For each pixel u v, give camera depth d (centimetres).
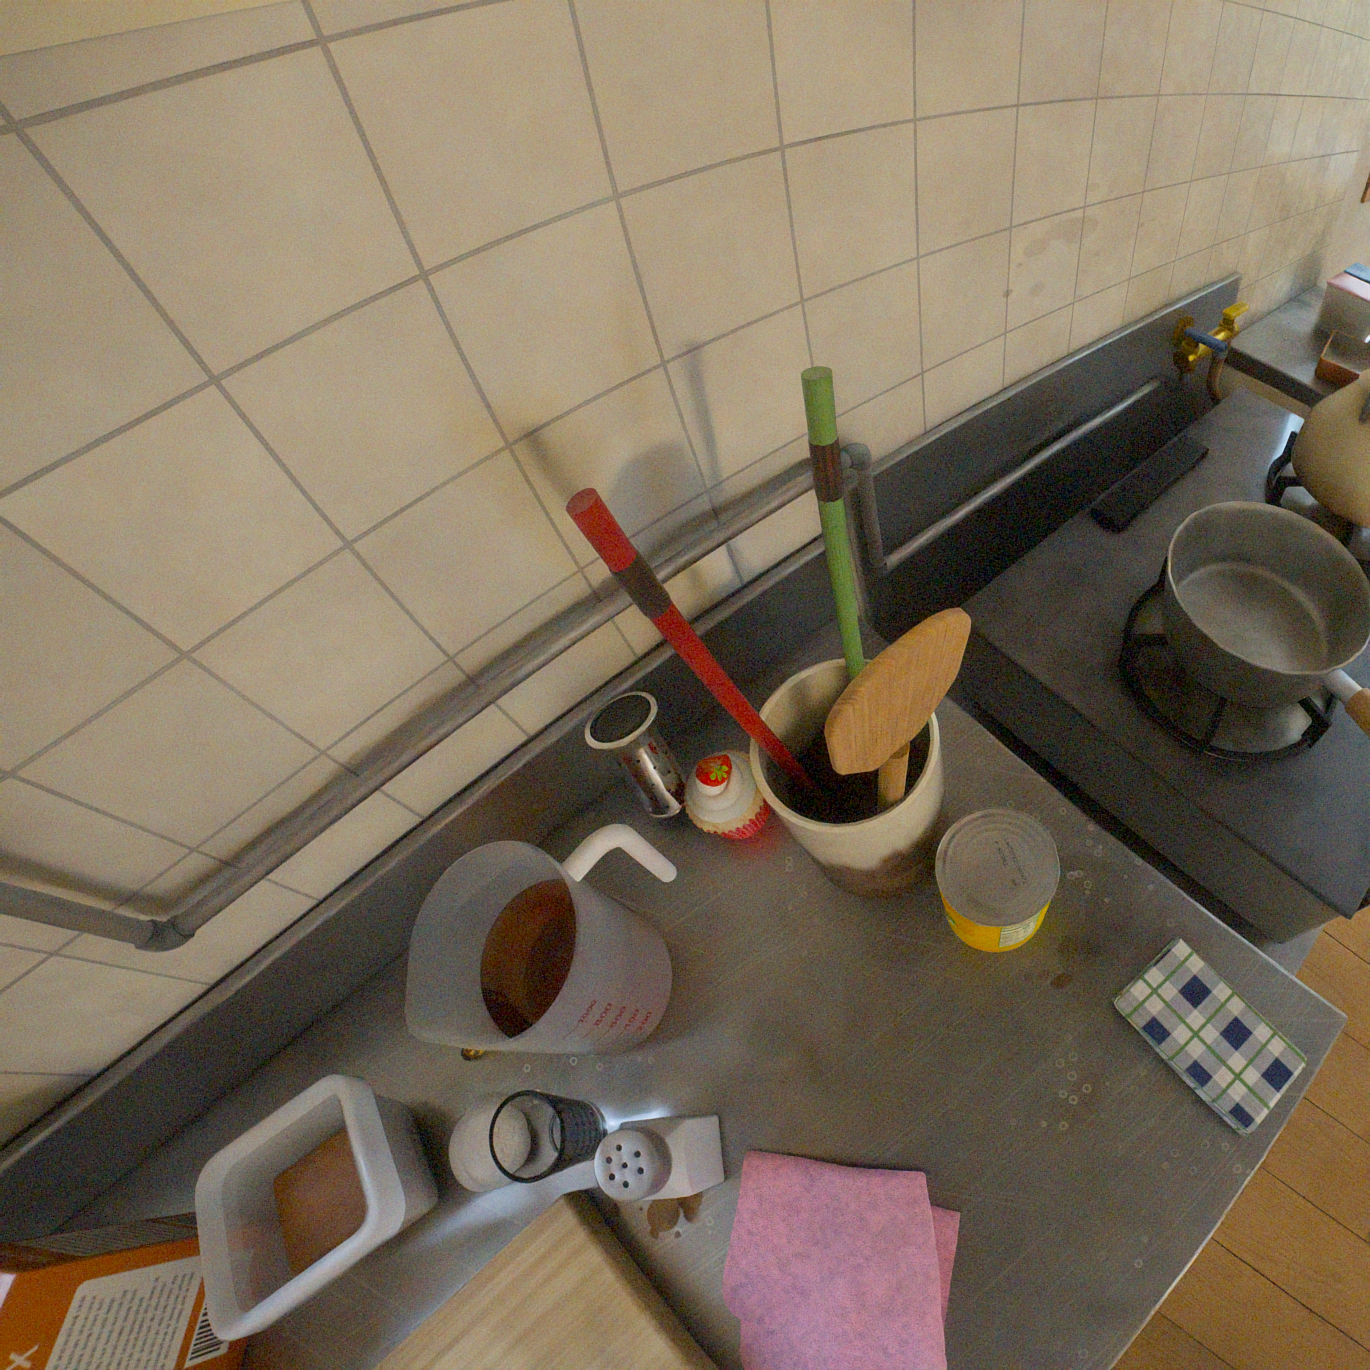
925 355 52.3
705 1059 34.9
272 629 21.6
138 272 12.2
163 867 19.5
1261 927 57.7
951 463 61.7
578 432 32.3
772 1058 35.6
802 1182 30.1
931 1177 31.7
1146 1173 32.4
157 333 13.4
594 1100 31.6
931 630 19.8
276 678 22.6
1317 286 125.1
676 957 39.1
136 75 9.7
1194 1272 75.6
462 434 26.6
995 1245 29.1
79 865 15.9
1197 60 54.4
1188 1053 36.1
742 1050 35.7
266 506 19.5
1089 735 59.4
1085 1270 28.3
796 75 29.7
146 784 18.0
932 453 58.6
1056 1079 36.5
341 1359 17.5
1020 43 39.1
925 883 45.1
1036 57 41.0
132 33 9.1
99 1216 17.3
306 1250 18.7
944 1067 36.6
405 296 21.0
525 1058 32.3
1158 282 74.9
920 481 59.5
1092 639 62.8
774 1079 34.7
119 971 18.2
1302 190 93.1
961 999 39.7
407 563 26.9
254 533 19.4
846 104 33.2
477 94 18.8
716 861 44.3
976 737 53.4
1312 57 70.6
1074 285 62.4
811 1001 38.6
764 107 29.6
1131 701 58.5
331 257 17.6
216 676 19.8
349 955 30.5
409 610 28.1
